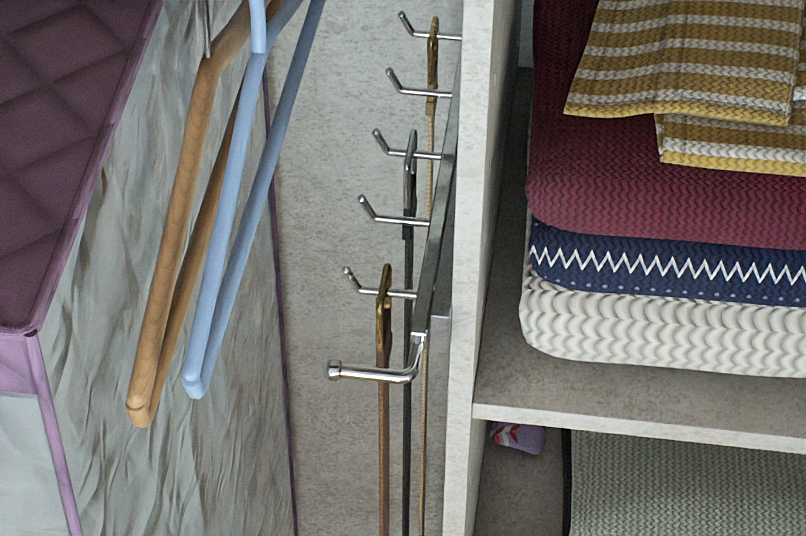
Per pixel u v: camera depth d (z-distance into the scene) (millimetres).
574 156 1045
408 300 1274
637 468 1364
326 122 1468
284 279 1620
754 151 1024
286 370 1657
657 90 1053
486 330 1173
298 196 1537
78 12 1008
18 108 948
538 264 1081
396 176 1503
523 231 1239
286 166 1512
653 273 1070
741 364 1118
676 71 1061
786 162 1020
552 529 1444
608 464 1370
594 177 1036
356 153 1489
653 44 1094
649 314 1109
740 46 1075
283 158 1505
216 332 991
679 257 1068
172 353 1005
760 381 1142
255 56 1022
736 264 1066
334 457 1812
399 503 1857
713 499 1342
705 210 1029
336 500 1868
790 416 1122
